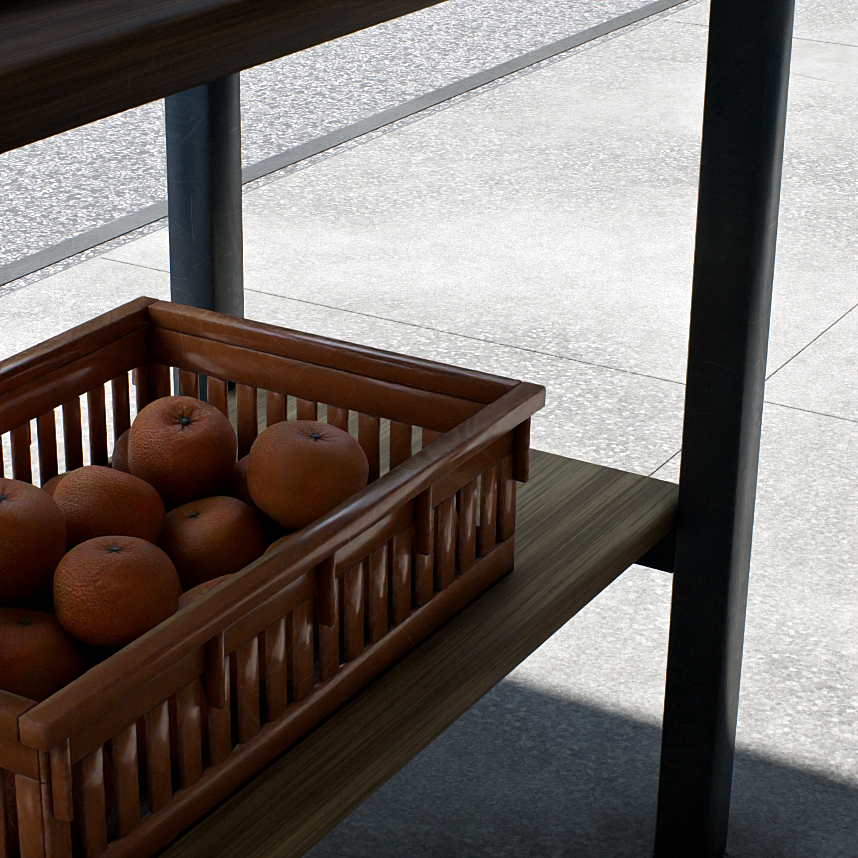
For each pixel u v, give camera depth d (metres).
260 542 1.082
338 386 1.158
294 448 1.065
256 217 2.514
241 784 0.940
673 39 3.423
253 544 1.077
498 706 1.483
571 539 1.179
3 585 0.983
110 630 0.953
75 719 0.802
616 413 1.976
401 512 1.017
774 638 1.580
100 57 0.609
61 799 0.813
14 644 0.951
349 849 1.320
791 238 2.471
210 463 1.099
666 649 1.562
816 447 1.909
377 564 1.007
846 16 3.611
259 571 0.905
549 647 1.562
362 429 1.159
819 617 1.611
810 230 2.500
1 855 0.840
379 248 2.413
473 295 2.271
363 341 2.139
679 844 1.298
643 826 1.348
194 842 0.903
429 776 1.399
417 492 1.005
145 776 0.924
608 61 3.274
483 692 1.049
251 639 0.922
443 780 1.395
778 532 1.747
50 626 0.970
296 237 2.446
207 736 0.974
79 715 0.804
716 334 1.170
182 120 1.309
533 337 2.157
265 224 2.489
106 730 0.840
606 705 1.487
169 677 0.871
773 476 1.850
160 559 0.966
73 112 0.603
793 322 2.209
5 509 0.985
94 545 0.971
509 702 1.489
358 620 1.002
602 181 2.673
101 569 0.952
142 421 1.107
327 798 0.937
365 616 1.052
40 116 0.591
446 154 2.776
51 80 0.592
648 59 3.291
